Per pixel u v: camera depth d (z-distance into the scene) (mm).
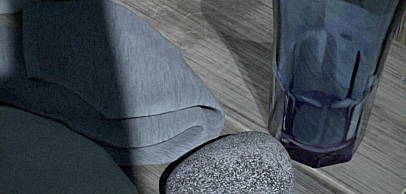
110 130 511
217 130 519
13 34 582
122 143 505
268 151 464
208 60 586
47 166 476
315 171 515
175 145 513
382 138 535
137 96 527
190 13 624
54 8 606
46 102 529
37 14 595
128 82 537
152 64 548
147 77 539
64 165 477
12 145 487
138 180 504
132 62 549
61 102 529
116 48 561
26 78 551
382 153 525
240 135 477
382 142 532
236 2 636
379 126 543
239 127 542
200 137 508
